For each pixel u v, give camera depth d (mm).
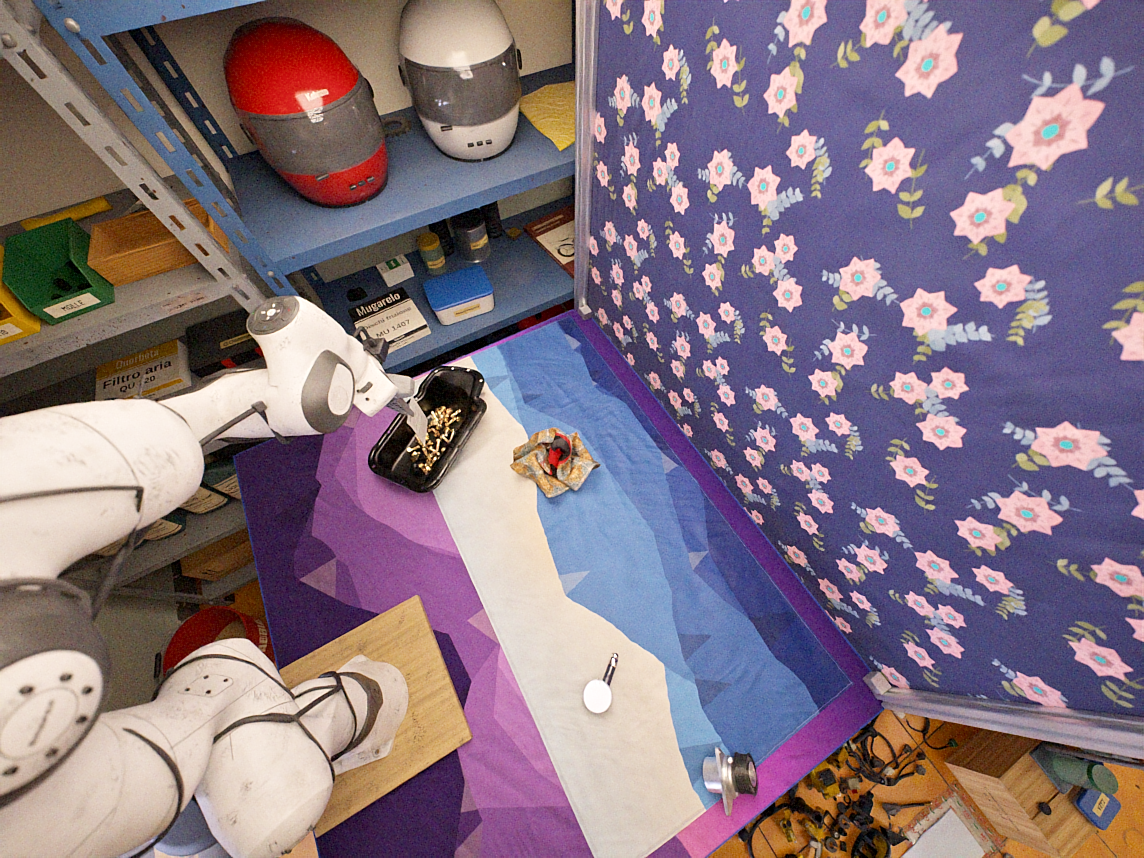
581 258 1059
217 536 1327
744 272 634
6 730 198
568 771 733
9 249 693
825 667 804
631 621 847
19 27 445
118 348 1138
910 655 688
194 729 367
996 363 402
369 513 958
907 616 655
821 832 1339
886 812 1384
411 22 743
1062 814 1211
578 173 881
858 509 646
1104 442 357
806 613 851
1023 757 1277
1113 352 328
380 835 695
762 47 460
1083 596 423
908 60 357
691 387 919
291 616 857
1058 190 315
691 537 925
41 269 741
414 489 902
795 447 710
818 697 781
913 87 363
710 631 836
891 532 609
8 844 239
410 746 739
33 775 213
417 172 900
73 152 816
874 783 1421
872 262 462
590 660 815
